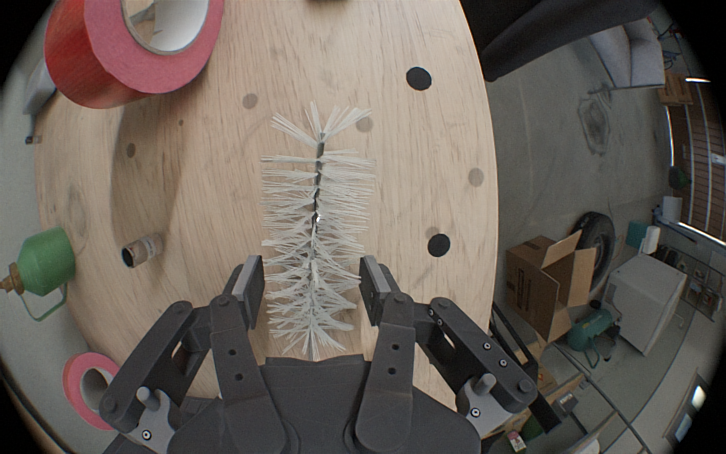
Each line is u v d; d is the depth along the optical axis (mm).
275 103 129
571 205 1123
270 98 128
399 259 163
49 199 116
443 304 88
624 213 1187
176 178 137
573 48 795
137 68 56
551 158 1031
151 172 133
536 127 979
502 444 886
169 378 51
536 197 1094
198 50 96
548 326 841
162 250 148
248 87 124
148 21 88
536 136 993
